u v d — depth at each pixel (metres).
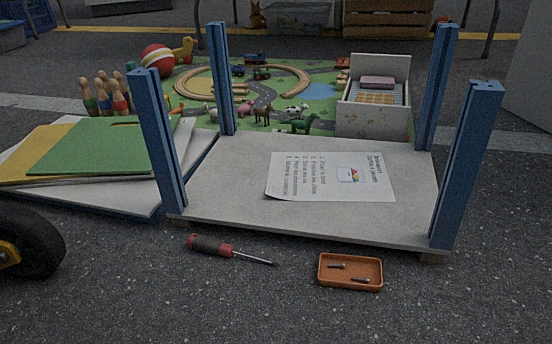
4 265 0.679
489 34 1.618
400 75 1.263
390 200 0.805
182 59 1.873
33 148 1.034
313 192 0.842
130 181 0.919
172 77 1.654
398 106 0.994
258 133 1.091
